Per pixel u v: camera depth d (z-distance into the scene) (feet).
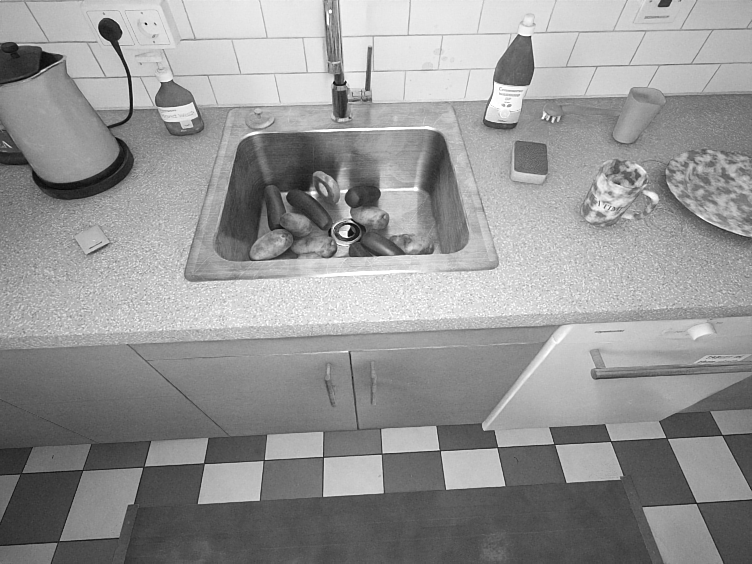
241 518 4.096
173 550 3.936
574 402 3.629
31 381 2.734
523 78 2.670
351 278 2.195
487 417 4.096
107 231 2.388
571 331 2.425
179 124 2.851
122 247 2.317
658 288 2.164
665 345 2.700
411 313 2.067
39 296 2.119
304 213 3.187
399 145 3.102
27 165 2.736
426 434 4.597
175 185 2.625
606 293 2.144
